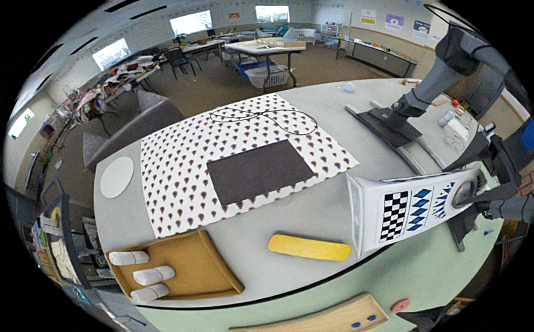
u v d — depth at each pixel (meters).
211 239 0.306
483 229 0.187
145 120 0.675
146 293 0.139
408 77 2.082
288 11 3.392
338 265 0.257
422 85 0.235
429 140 0.438
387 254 0.254
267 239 0.305
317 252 0.257
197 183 0.385
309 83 1.984
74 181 1.238
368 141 0.440
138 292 0.127
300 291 0.226
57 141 2.259
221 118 0.522
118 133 0.585
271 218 0.332
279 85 1.962
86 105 0.780
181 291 0.211
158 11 1.365
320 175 0.383
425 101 0.261
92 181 1.227
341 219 0.320
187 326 0.120
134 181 0.399
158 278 0.181
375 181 0.135
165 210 0.343
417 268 0.206
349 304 0.168
